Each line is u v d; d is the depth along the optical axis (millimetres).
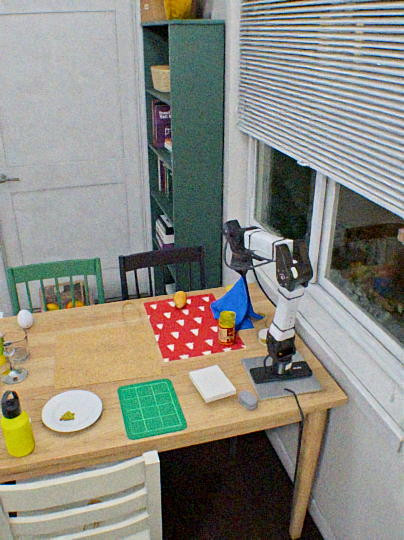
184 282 2751
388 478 1412
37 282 3368
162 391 1545
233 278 2622
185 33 2181
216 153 2474
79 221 3272
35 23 2687
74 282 3316
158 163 3110
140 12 2716
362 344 1657
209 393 1470
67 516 1150
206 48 2235
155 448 1460
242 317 1853
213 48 2244
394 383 1494
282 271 1400
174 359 1699
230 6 2140
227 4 2171
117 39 2837
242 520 1956
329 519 1832
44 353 1730
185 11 2203
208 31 2204
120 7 2764
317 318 1835
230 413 1460
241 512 1990
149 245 3402
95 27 2783
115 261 3471
